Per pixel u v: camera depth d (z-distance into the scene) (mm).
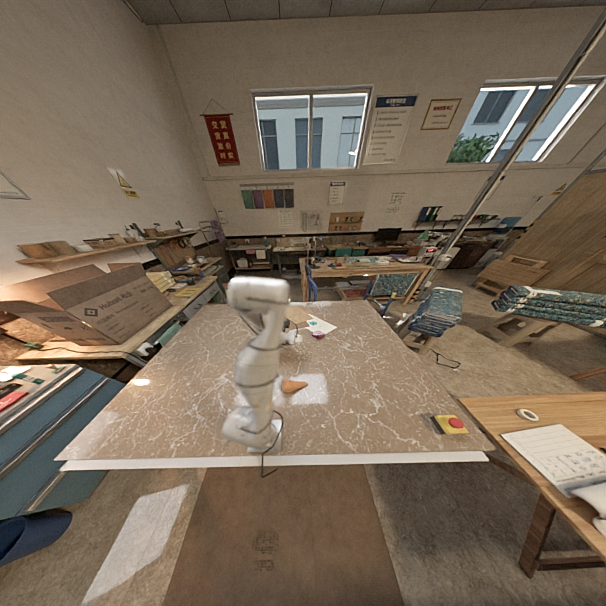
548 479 531
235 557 743
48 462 758
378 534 785
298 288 3410
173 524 831
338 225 3713
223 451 566
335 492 907
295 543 770
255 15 1909
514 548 745
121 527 828
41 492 724
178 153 2424
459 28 2013
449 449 553
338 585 680
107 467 541
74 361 1176
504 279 2672
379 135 2676
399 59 2165
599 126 2646
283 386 723
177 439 601
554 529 785
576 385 1406
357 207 3458
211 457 555
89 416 912
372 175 3064
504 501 864
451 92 2371
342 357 917
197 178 2888
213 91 2329
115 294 972
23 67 1026
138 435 616
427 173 3055
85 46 1352
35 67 1075
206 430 623
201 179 3017
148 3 1770
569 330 2023
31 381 747
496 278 2776
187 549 765
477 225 3776
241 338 1085
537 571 696
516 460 577
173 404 714
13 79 985
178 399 733
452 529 794
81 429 876
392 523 814
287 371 846
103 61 1481
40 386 756
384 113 2503
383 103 2432
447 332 2058
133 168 1714
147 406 710
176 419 661
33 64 1067
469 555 733
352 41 2064
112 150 1519
